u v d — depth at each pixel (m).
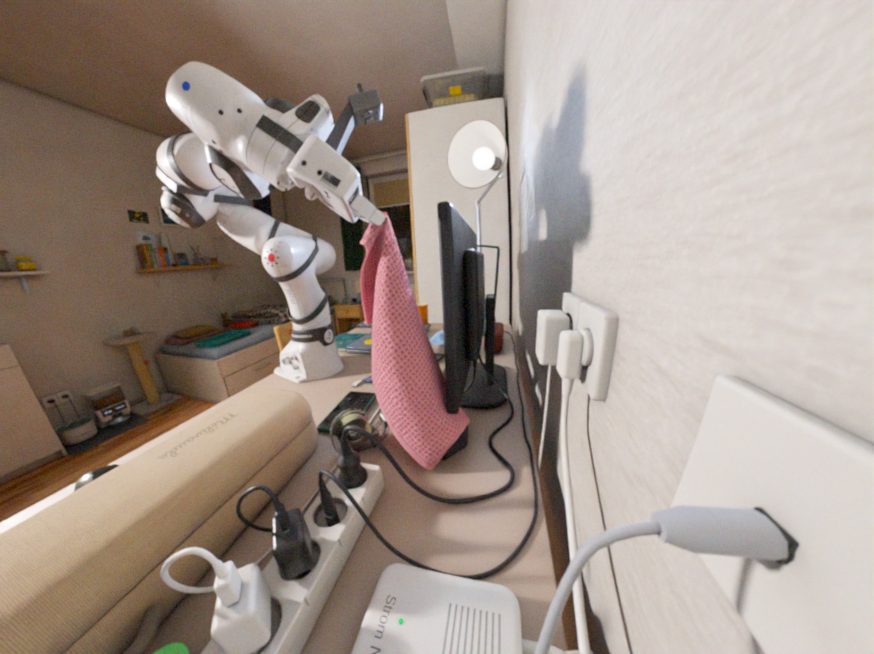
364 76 1.643
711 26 0.085
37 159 1.301
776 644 0.056
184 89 0.233
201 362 1.838
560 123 0.321
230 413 0.334
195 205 0.536
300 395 0.399
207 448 0.261
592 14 0.191
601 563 0.183
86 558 0.142
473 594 0.178
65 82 1.246
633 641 0.129
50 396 1.388
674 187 0.118
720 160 0.089
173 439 0.274
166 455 0.246
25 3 0.840
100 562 0.144
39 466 1.178
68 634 0.121
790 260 0.066
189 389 1.993
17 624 0.109
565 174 0.320
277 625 0.161
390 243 0.351
